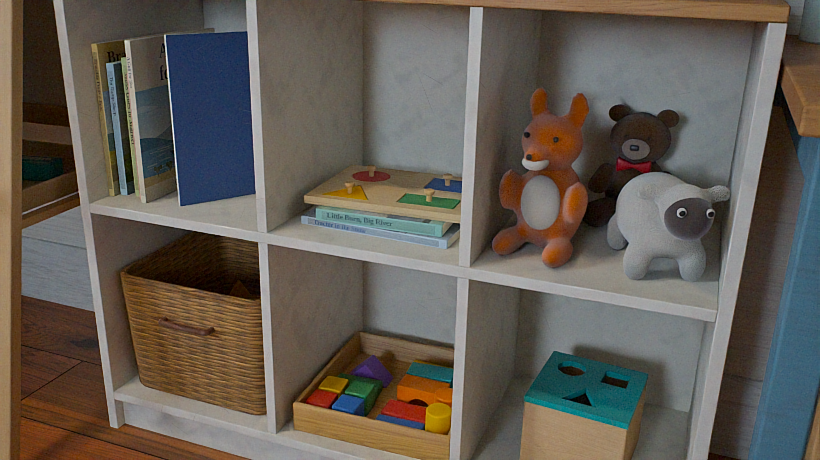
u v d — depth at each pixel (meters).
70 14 1.113
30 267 1.790
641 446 1.207
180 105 1.147
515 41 1.050
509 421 1.262
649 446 1.208
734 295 0.883
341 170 1.297
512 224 1.155
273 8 1.028
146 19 1.261
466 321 1.024
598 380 1.163
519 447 1.198
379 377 1.336
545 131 0.980
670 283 0.965
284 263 1.159
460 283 1.009
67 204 1.253
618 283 0.962
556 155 0.979
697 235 0.870
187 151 1.174
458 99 1.274
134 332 1.290
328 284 1.315
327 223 1.118
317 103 1.183
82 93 1.156
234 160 1.223
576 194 0.979
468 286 1.007
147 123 1.180
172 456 1.277
